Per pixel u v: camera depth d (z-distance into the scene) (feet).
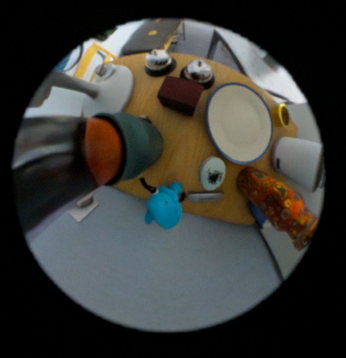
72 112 1.104
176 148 0.666
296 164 0.233
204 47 1.371
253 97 0.356
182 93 0.380
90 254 0.317
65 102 0.789
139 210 0.837
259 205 0.374
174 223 0.488
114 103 0.524
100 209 0.672
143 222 0.723
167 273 0.378
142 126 0.337
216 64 0.334
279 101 1.498
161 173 0.761
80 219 0.470
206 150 0.634
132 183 0.849
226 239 0.697
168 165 0.725
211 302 0.172
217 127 0.526
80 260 0.244
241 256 0.495
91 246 0.367
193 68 0.315
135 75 0.465
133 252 0.459
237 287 0.228
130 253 0.446
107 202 0.779
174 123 0.599
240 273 0.337
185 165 0.703
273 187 0.298
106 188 0.954
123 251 0.441
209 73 0.324
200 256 0.523
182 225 0.802
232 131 0.527
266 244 0.567
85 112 0.571
